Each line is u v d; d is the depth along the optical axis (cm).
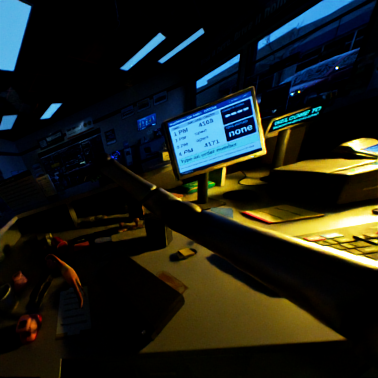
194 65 524.0
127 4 224.3
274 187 60.4
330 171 46.1
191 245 53.0
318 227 42.7
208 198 75.1
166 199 35.8
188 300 37.7
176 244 55.9
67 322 43.6
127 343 34.2
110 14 230.0
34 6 178.4
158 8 255.0
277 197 59.4
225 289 37.0
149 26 290.4
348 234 36.8
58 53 268.1
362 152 46.9
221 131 56.5
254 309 31.7
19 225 125.3
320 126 80.2
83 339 38.1
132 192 42.1
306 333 26.4
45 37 225.8
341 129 79.6
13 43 214.1
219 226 24.1
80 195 89.0
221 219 25.0
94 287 51.4
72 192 100.2
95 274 56.7
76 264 66.0
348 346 25.0
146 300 37.2
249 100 53.5
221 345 28.7
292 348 26.5
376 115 75.2
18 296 60.0
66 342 38.9
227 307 33.6
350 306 11.8
